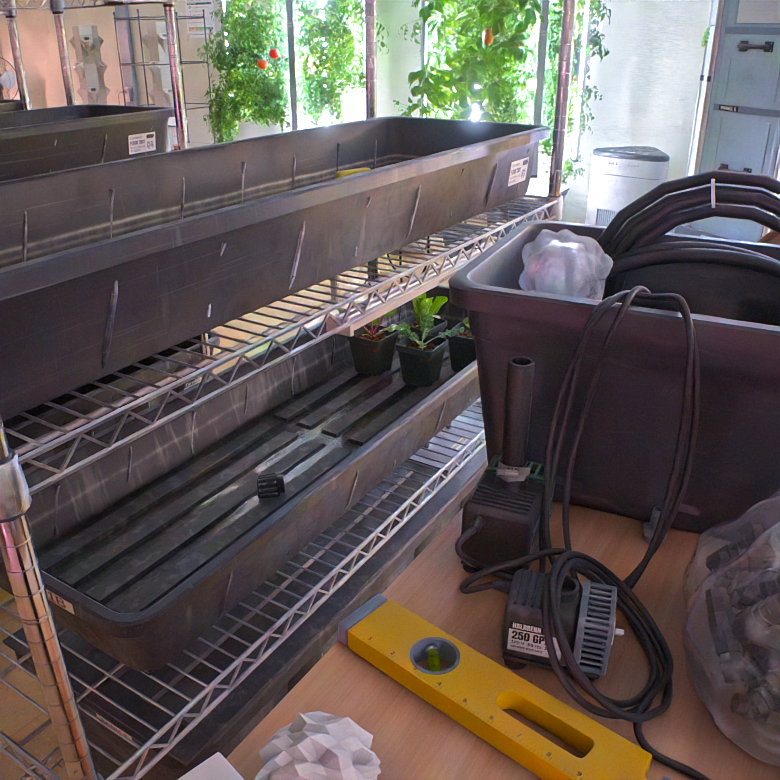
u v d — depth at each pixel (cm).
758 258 85.4
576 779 51.7
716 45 303.6
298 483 121.4
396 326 153.2
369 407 146.1
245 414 141.2
